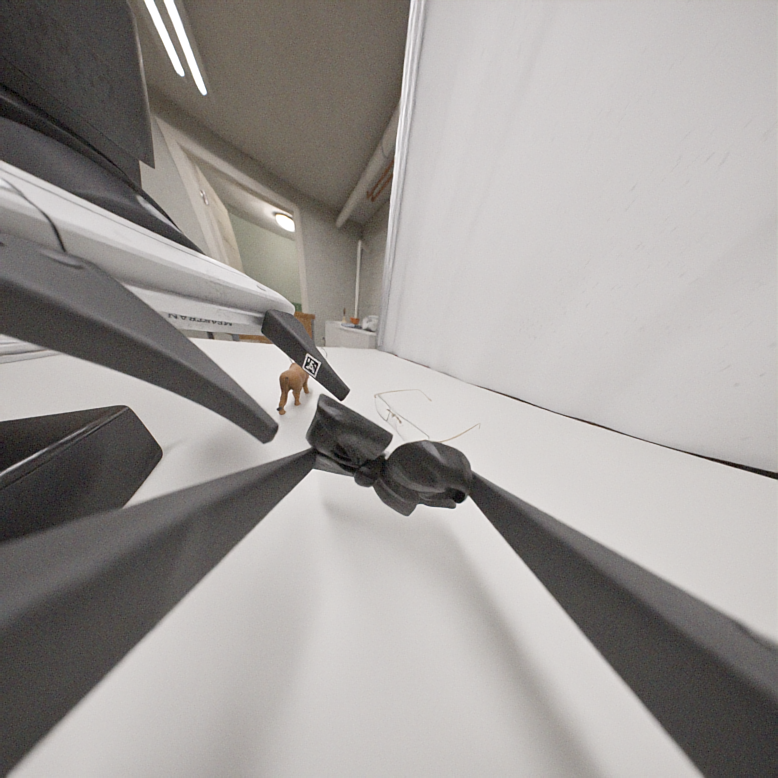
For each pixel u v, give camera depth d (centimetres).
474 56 49.7
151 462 15.0
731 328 27.3
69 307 6.2
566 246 35.8
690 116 30.0
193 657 8.3
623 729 8.8
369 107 139.3
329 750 7.3
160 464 15.6
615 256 32.7
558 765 7.9
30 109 9.9
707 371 27.8
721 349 27.4
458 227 52.7
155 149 181.6
